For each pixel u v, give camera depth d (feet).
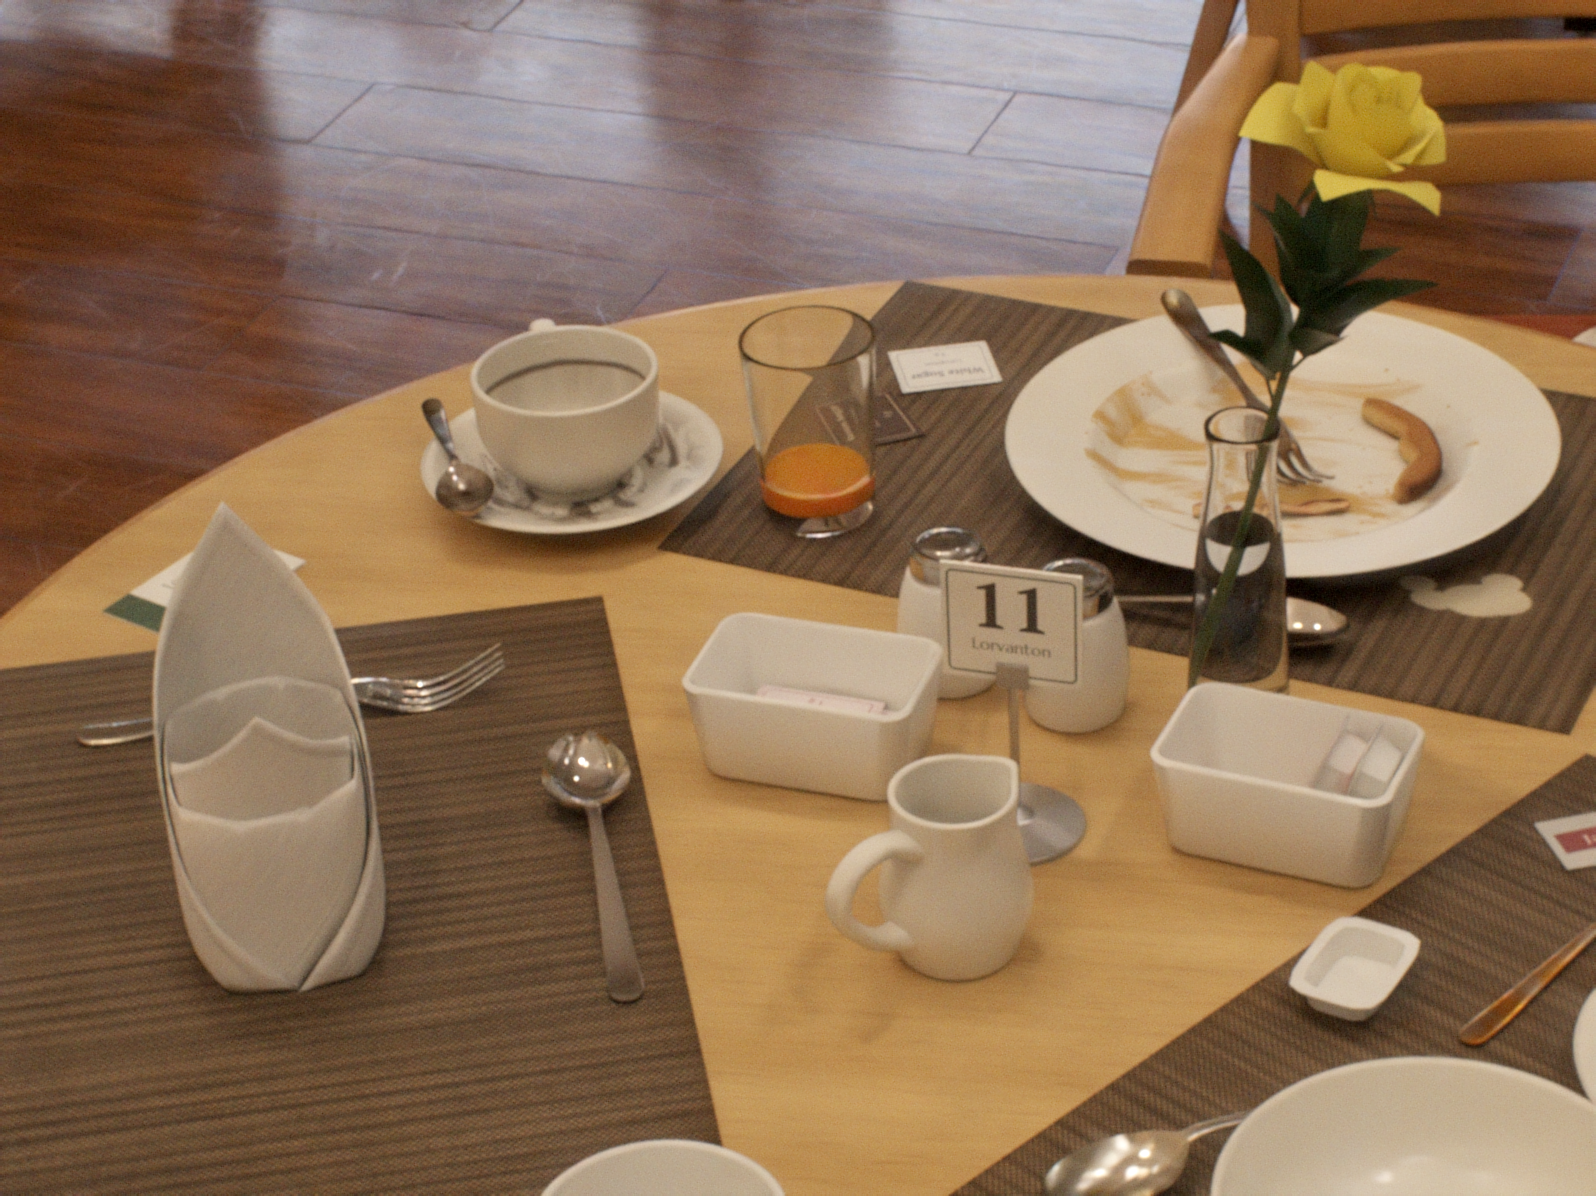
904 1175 4.810
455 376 6.652
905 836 5.033
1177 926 5.222
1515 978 5.085
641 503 6.157
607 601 6.001
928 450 6.351
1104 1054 4.995
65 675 5.885
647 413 6.143
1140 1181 4.766
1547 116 12.843
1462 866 5.302
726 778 5.572
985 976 5.147
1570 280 11.839
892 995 5.121
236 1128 4.943
